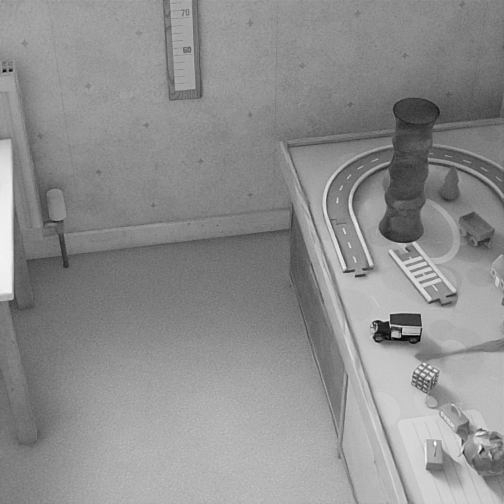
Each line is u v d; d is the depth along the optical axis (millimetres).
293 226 2551
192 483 2250
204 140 2644
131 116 2555
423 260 2107
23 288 2598
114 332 2587
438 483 1709
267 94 2585
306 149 2403
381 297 2037
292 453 2311
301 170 2343
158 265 2773
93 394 2437
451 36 2570
